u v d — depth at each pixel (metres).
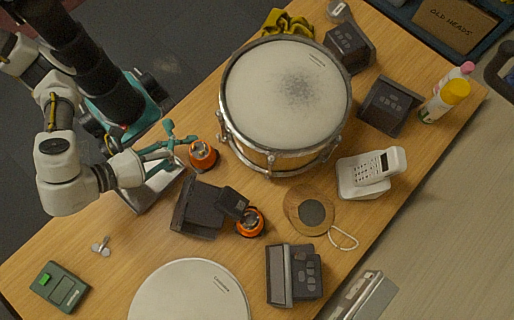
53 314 0.755
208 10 2.096
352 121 0.915
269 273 0.755
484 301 0.347
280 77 0.734
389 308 0.525
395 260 0.662
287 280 0.688
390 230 0.855
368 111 0.863
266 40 0.760
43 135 0.608
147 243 0.806
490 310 0.329
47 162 0.574
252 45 0.754
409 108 0.912
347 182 0.841
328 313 0.778
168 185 0.831
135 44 2.010
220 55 2.001
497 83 0.323
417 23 1.974
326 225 0.821
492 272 0.371
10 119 1.847
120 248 0.801
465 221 0.523
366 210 0.843
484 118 0.878
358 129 0.908
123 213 0.826
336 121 0.706
